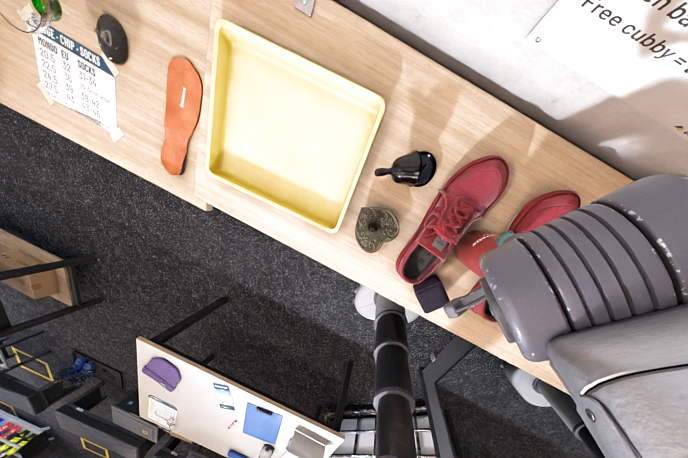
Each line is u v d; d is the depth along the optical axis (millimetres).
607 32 221
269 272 1702
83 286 2154
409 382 670
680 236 67
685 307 68
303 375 2147
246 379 2334
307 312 1805
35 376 3182
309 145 446
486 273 102
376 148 431
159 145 601
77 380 2611
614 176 386
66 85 576
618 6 199
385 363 728
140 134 598
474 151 406
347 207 489
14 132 1572
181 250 1760
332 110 414
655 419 60
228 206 538
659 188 74
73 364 2653
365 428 1925
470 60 352
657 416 59
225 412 1409
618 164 399
